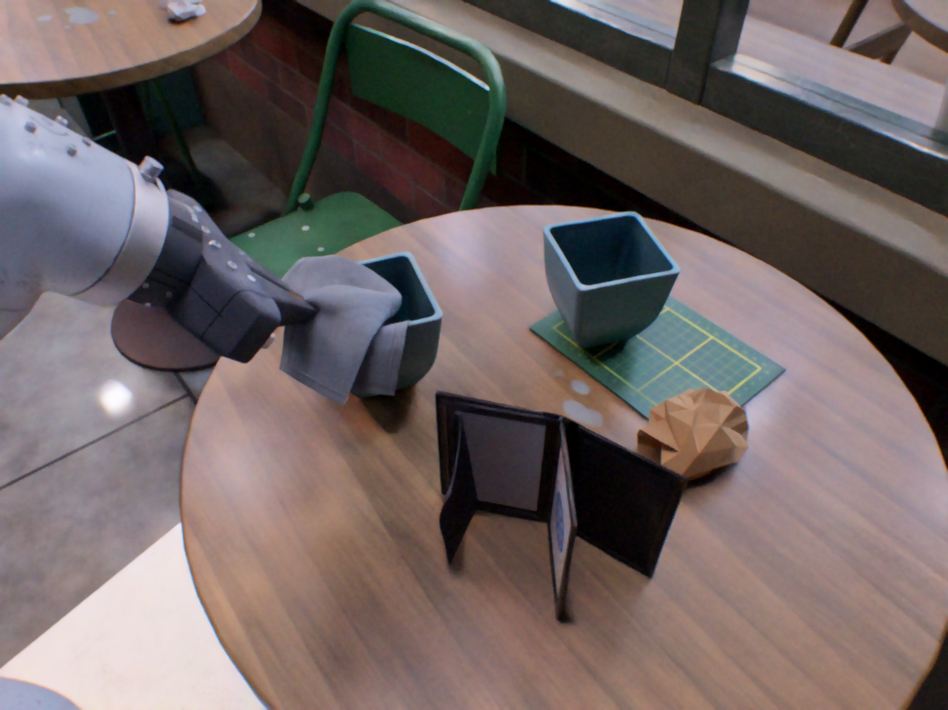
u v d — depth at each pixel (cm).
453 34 96.4
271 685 43.1
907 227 69.4
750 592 46.8
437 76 104.1
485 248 73.6
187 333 167.5
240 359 40.3
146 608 59.9
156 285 38.0
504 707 42.0
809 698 42.0
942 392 75.4
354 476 53.9
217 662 56.7
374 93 117.4
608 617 45.8
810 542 49.3
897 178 73.2
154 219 35.7
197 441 56.5
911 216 70.7
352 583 47.8
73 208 32.0
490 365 61.8
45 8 125.9
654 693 42.4
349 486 53.2
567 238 61.5
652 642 44.6
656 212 96.8
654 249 59.0
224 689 55.2
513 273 70.7
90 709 54.2
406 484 53.3
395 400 59.2
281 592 47.4
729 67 83.7
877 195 73.4
